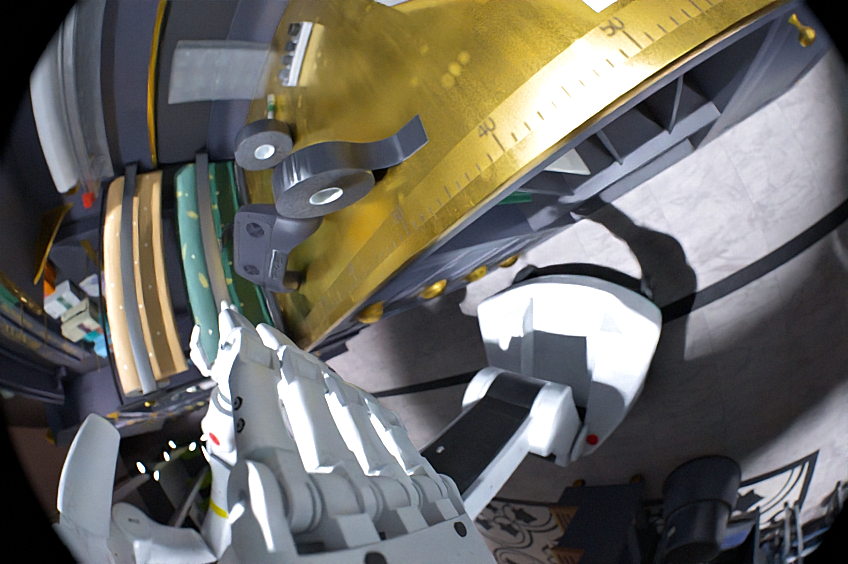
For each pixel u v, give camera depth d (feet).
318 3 0.777
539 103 0.418
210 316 1.423
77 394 2.188
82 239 1.072
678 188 2.225
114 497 3.171
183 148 1.526
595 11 0.283
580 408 2.758
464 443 1.403
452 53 0.492
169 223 2.030
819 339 1.051
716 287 2.129
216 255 1.539
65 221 0.821
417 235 0.695
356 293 0.958
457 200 0.591
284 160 0.558
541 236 2.513
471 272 2.741
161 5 0.405
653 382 2.818
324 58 0.810
